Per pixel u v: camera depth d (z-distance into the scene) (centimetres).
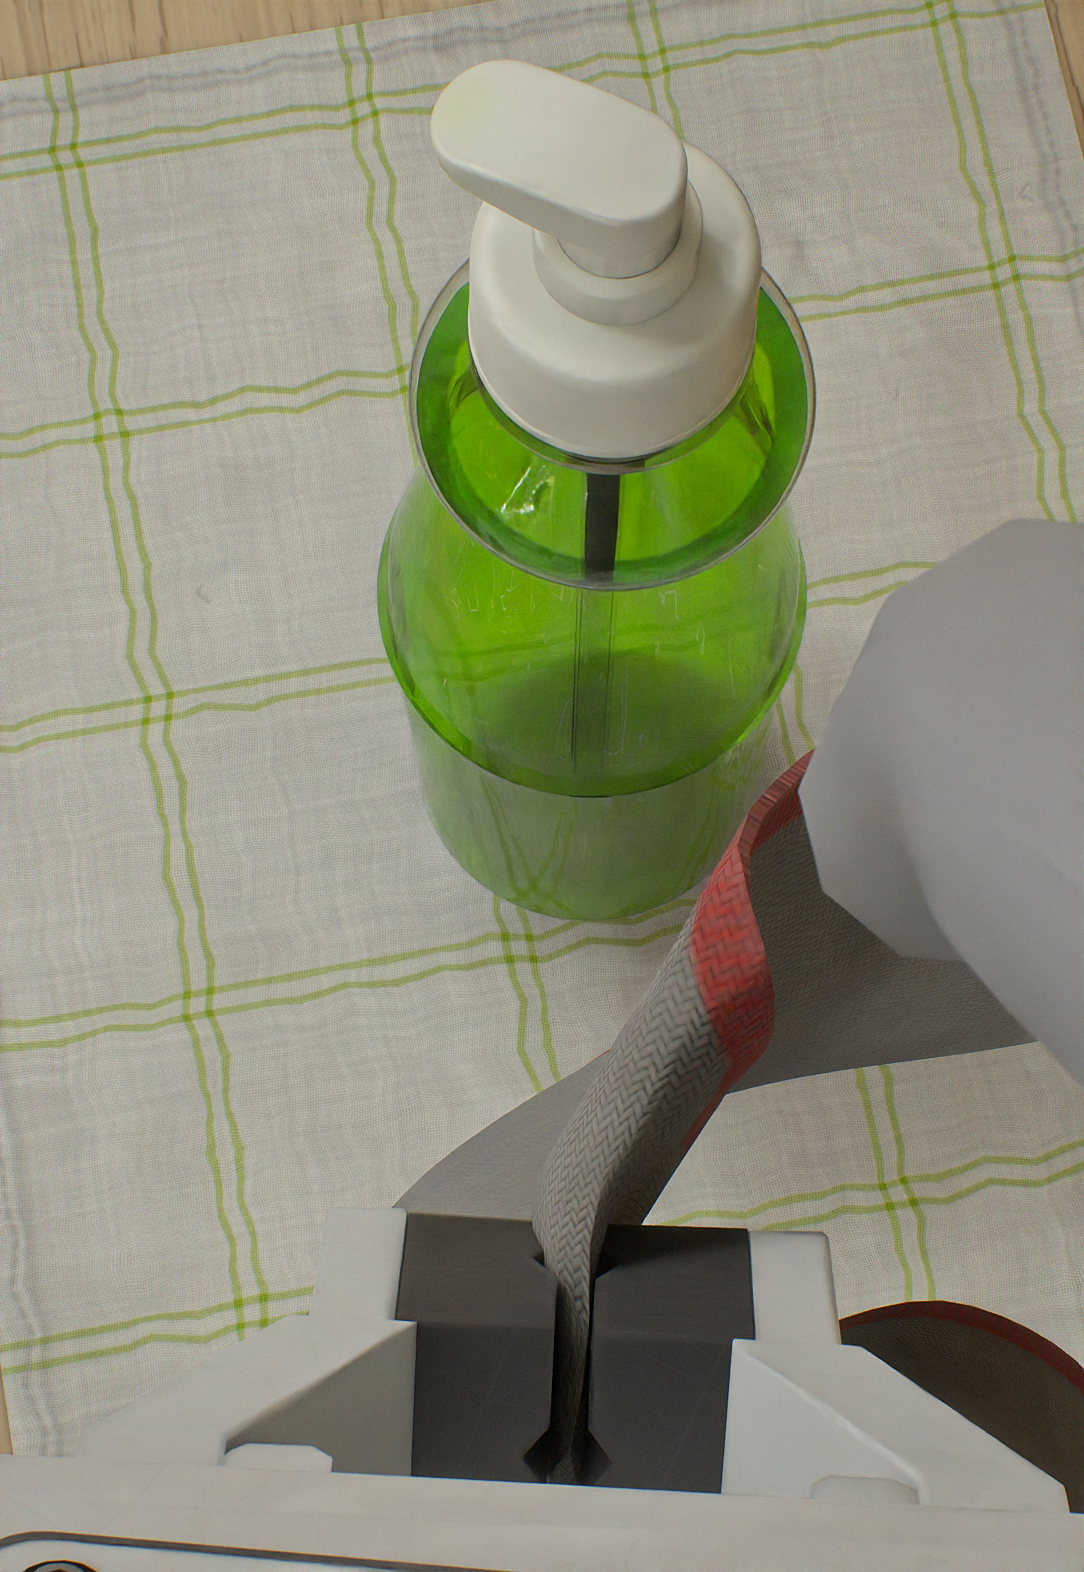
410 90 63.6
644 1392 20.7
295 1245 58.0
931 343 62.4
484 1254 21.4
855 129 63.5
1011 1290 57.8
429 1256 21.3
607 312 39.3
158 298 62.5
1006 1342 32.8
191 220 62.9
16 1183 58.3
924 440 61.9
